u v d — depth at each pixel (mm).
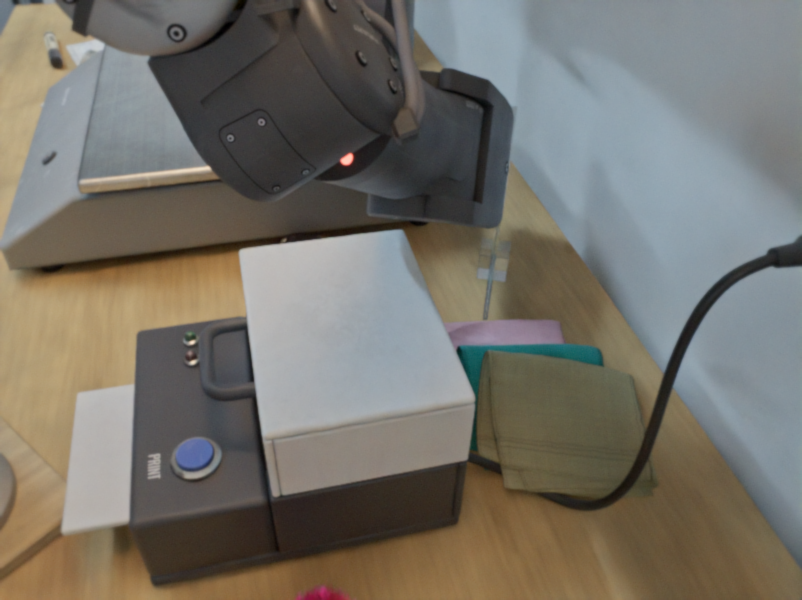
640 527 485
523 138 863
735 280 354
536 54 793
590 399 546
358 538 458
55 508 470
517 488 493
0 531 456
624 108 632
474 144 403
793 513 489
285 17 246
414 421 393
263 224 693
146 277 677
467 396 395
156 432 443
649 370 600
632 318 671
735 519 491
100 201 635
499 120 428
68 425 539
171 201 653
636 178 629
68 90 844
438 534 478
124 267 688
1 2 2591
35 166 730
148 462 426
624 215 659
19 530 457
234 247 717
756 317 501
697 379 581
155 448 434
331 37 242
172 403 461
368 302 453
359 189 345
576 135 728
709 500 503
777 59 445
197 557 426
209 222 677
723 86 499
